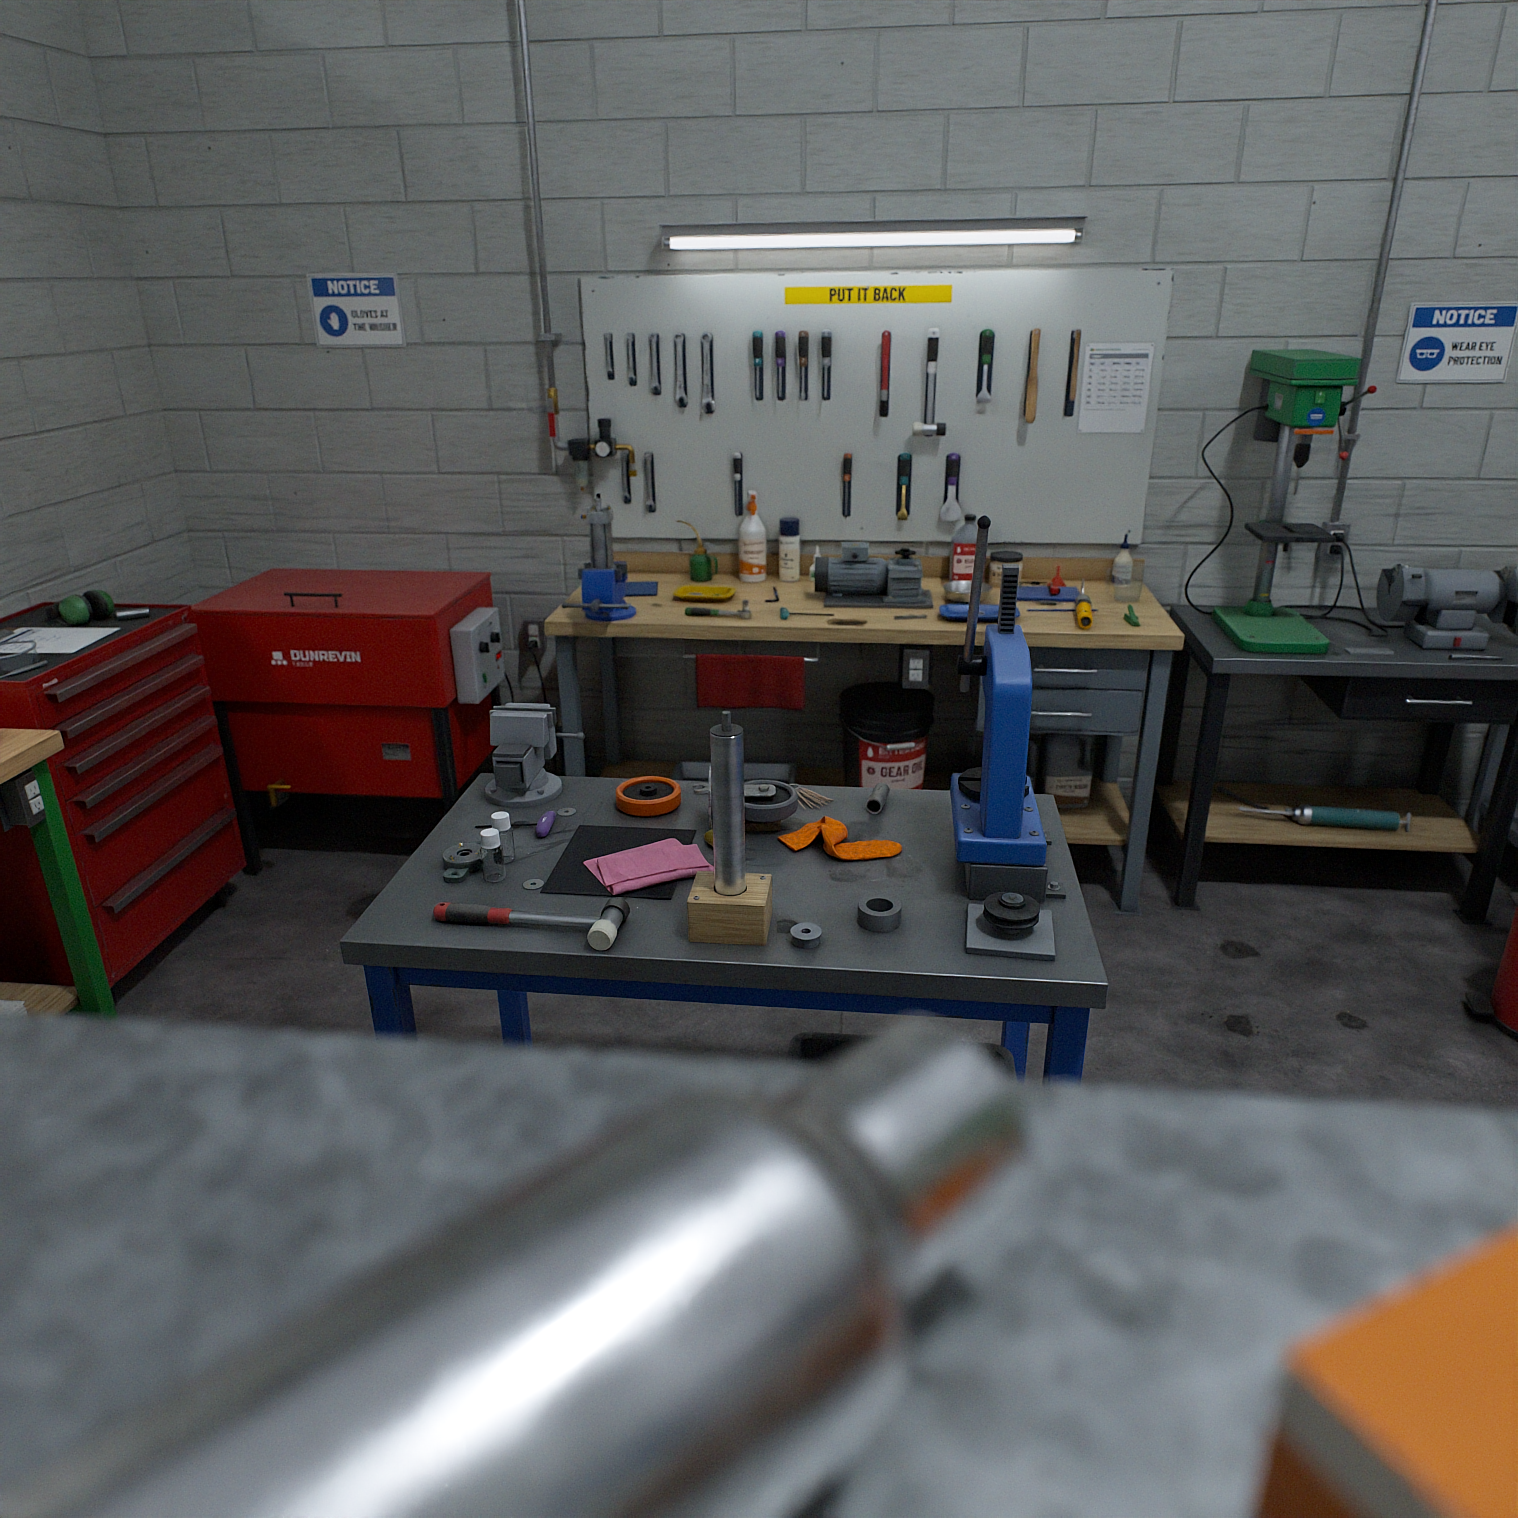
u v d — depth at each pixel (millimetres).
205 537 4002
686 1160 270
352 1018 3055
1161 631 3143
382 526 3908
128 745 3018
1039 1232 375
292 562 3998
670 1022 3019
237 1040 476
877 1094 317
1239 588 3642
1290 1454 256
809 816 2147
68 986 2829
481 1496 208
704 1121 283
